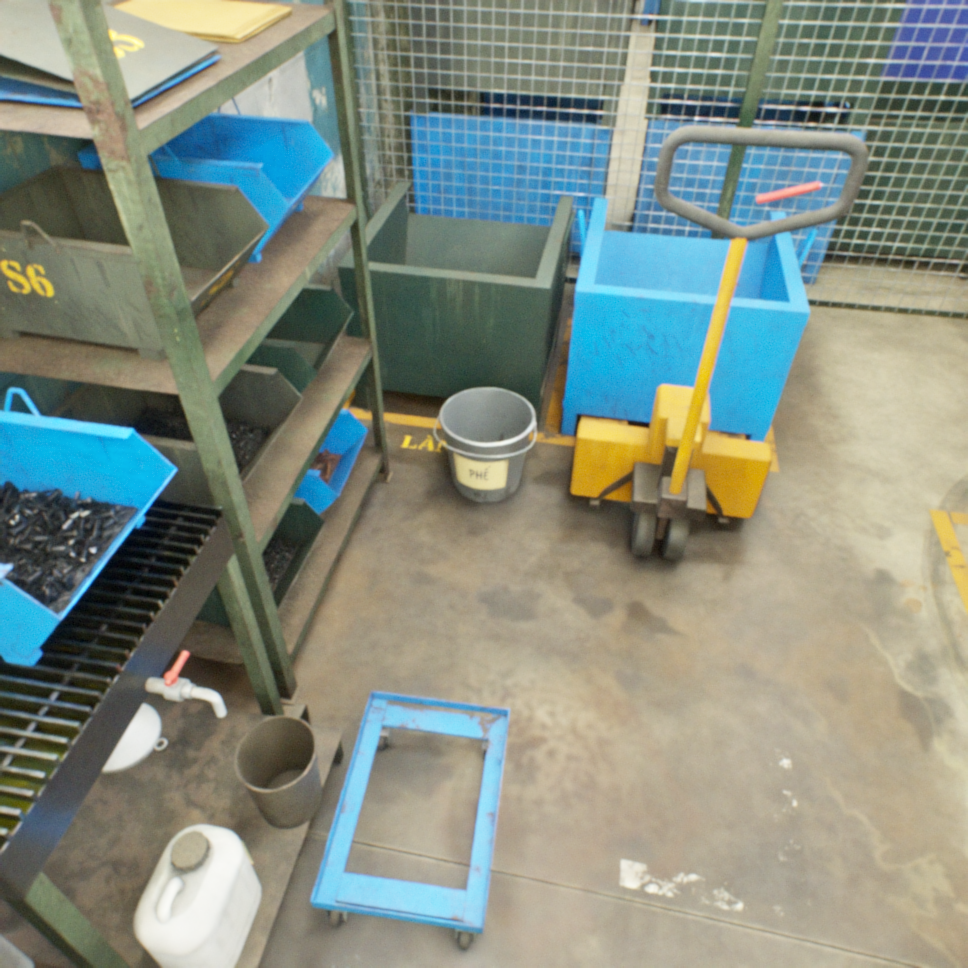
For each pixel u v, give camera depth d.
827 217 1.421
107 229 1.511
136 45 1.154
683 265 2.945
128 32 1.180
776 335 2.246
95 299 1.254
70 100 1.051
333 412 1.871
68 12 0.874
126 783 1.590
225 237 1.461
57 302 1.277
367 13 3.034
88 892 1.436
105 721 1.059
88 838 1.508
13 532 1.153
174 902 1.192
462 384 2.585
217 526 1.292
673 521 2.097
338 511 2.175
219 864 1.240
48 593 1.088
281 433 1.804
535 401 2.573
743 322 2.238
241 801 1.562
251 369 1.651
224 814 1.542
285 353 1.739
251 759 1.497
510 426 2.436
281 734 1.524
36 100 1.047
